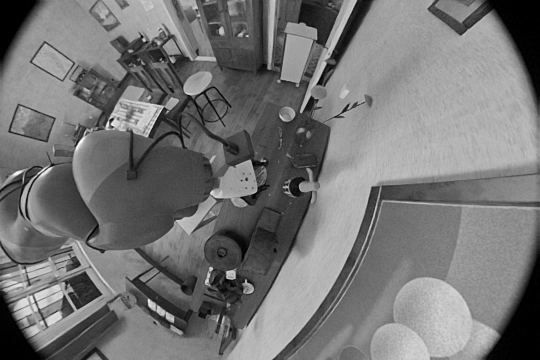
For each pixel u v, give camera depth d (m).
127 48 1.036
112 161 0.069
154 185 0.104
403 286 0.084
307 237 0.511
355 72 0.484
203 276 0.580
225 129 1.648
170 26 1.010
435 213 0.084
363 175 0.308
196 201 0.170
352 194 0.333
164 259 1.322
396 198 0.160
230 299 0.529
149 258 1.384
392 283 0.103
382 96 0.265
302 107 1.538
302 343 0.162
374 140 0.289
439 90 0.080
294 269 0.472
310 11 1.243
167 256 1.407
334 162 0.533
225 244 0.509
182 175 0.138
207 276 0.576
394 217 0.160
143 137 0.111
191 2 1.627
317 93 0.237
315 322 0.179
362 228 0.222
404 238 0.123
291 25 0.911
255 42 1.119
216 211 1.523
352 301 0.151
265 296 0.590
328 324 0.157
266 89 1.732
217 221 0.622
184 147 0.182
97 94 1.337
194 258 1.441
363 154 0.333
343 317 0.141
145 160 0.098
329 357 0.091
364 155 0.326
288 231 0.617
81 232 0.055
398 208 0.157
